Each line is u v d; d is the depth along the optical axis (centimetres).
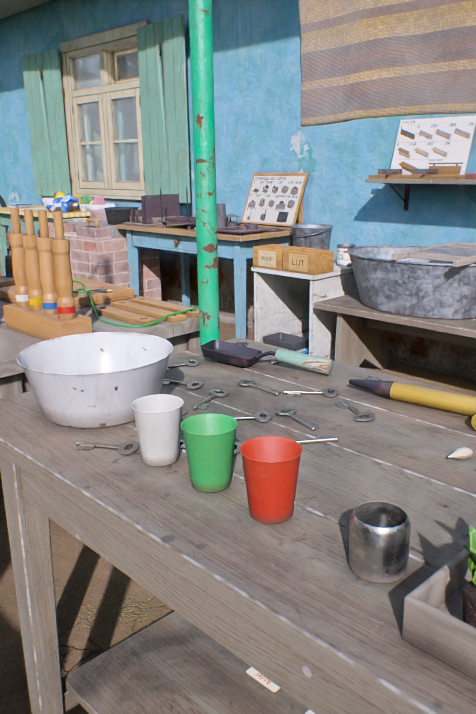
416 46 100.3
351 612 56.8
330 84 113.0
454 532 68.7
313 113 117.5
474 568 50.8
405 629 53.1
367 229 372.3
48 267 136.1
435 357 357.7
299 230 368.5
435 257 289.6
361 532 60.0
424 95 100.9
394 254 292.7
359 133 363.0
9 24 607.8
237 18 409.3
